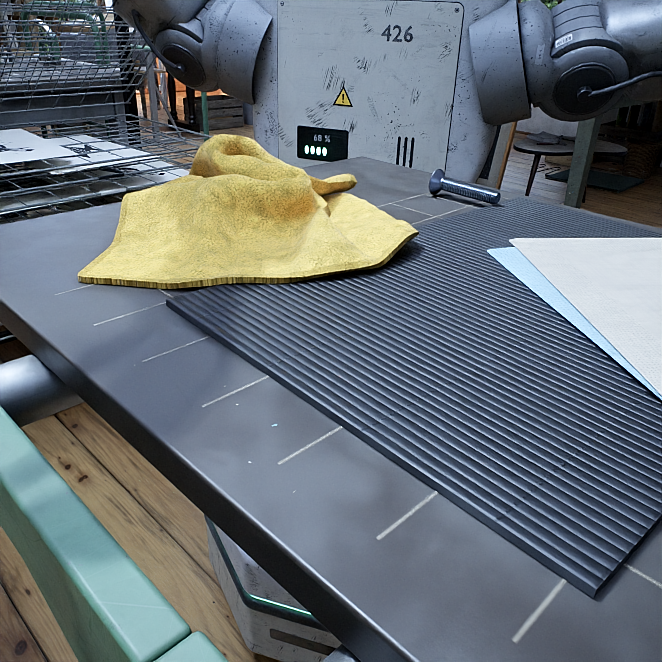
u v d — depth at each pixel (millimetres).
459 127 715
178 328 323
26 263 394
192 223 407
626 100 3496
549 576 188
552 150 3590
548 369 290
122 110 1989
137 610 201
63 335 312
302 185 425
